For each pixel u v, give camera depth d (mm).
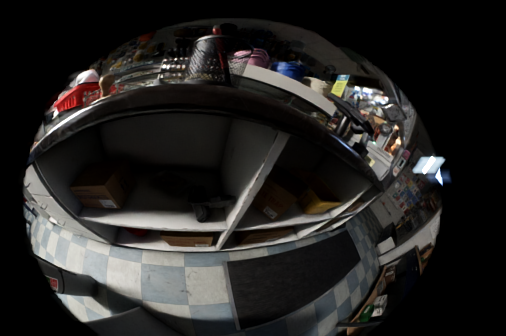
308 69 680
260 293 534
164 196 408
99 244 449
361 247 949
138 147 400
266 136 159
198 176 541
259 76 179
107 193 236
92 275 243
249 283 586
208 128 413
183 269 579
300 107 373
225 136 456
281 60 598
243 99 77
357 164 163
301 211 518
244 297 503
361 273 612
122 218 289
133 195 369
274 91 268
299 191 353
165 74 782
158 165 513
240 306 448
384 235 1016
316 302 447
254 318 377
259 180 201
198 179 525
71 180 157
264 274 649
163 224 326
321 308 386
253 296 513
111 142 319
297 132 113
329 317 273
